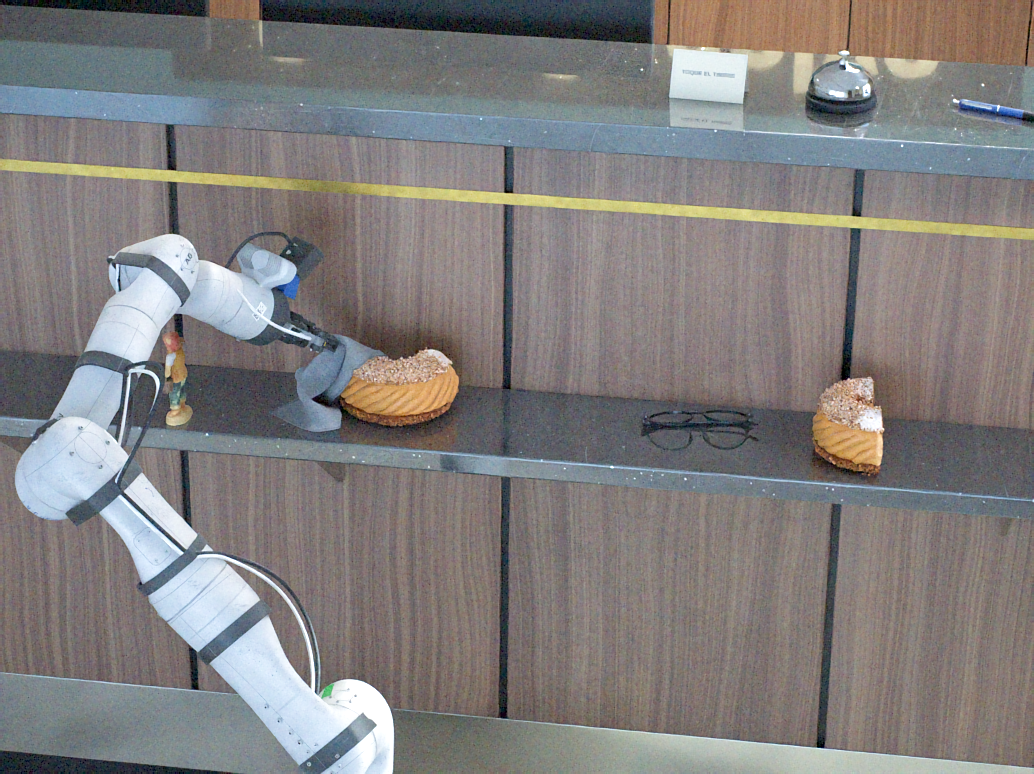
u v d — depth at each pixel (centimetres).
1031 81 359.8
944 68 363.9
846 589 373.5
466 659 387.2
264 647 313.8
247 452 356.7
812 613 375.8
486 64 363.8
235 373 371.7
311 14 386.2
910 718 380.4
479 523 377.8
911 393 360.0
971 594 370.9
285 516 382.0
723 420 360.6
